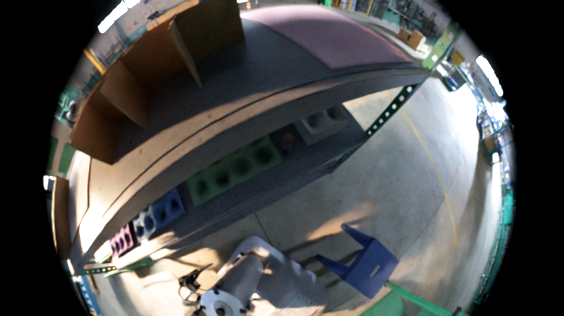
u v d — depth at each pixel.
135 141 0.129
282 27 0.176
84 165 0.125
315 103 0.156
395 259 0.564
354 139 0.582
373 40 0.178
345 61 0.146
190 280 0.496
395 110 0.359
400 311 0.657
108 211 0.107
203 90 0.140
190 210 0.520
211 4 0.082
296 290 0.631
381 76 0.149
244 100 0.133
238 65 0.150
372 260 0.574
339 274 0.624
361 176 1.136
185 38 0.114
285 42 0.165
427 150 1.201
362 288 0.539
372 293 0.525
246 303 0.345
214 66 0.153
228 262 0.824
